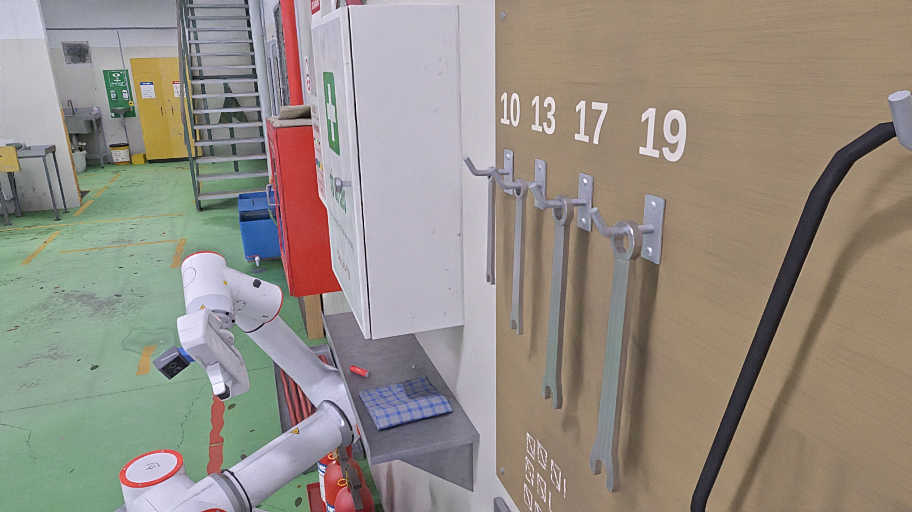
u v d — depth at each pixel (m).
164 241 6.055
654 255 0.515
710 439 0.479
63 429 2.946
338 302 2.986
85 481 2.571
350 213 1.042
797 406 0.395
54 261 5.518
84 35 10.436
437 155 1.001
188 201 7.809
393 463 2.016
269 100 6.816
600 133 0.576
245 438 2.838
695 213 0.465
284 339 1.359
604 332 0.612
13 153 6.644
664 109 0.485
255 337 1.326
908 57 0.304
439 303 1.078
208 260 1.115
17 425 2.989
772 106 0.386
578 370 0.674
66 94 10.591
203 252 1.124
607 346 0.546
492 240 0.799
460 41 0.956
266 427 2.919
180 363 1.034
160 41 10.819
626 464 0.602
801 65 0.363
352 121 0.944
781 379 0.405
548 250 0.709
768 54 0.384
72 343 3.864
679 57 0.461
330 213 1.317
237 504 1.158
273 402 3.133
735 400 0.398
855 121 0.335
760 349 0.374
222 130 11.547
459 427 1.120
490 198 0.787
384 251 1.018
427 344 1.388
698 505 0.447
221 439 2.834
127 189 8.675
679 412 0.512
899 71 0.309
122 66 10.740
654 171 0.506
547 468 0.785
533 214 0.735
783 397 0.405
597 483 0.663
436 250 1.048
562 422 0.727
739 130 0.414
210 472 2.607
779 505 0.420
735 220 0.427
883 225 0.327
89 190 8.674
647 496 0.573
